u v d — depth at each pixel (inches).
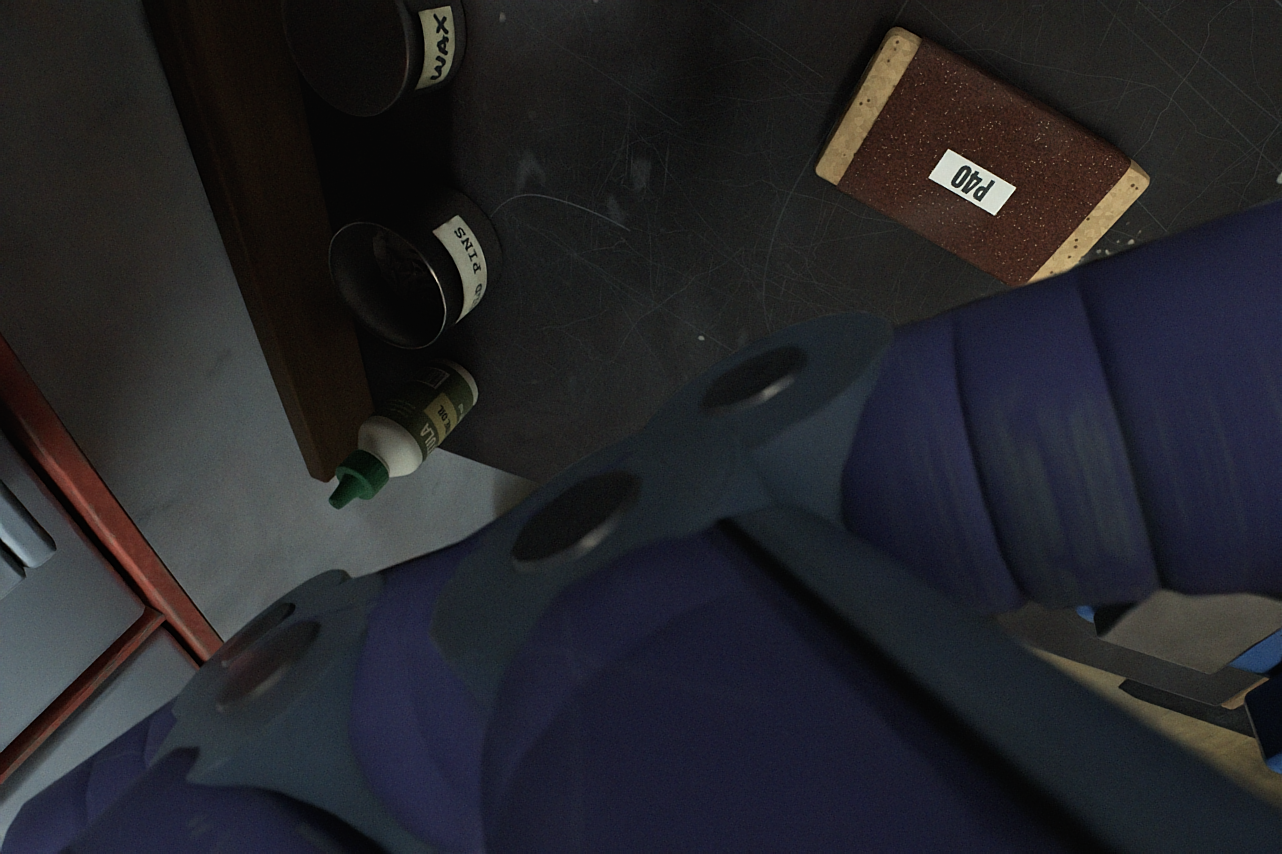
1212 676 14.26
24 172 9.09
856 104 8.80
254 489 16.32
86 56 9.38
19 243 9.35
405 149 13.10
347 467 13.93
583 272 13.55
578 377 15.57
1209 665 10.27
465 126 12.28
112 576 5.02
